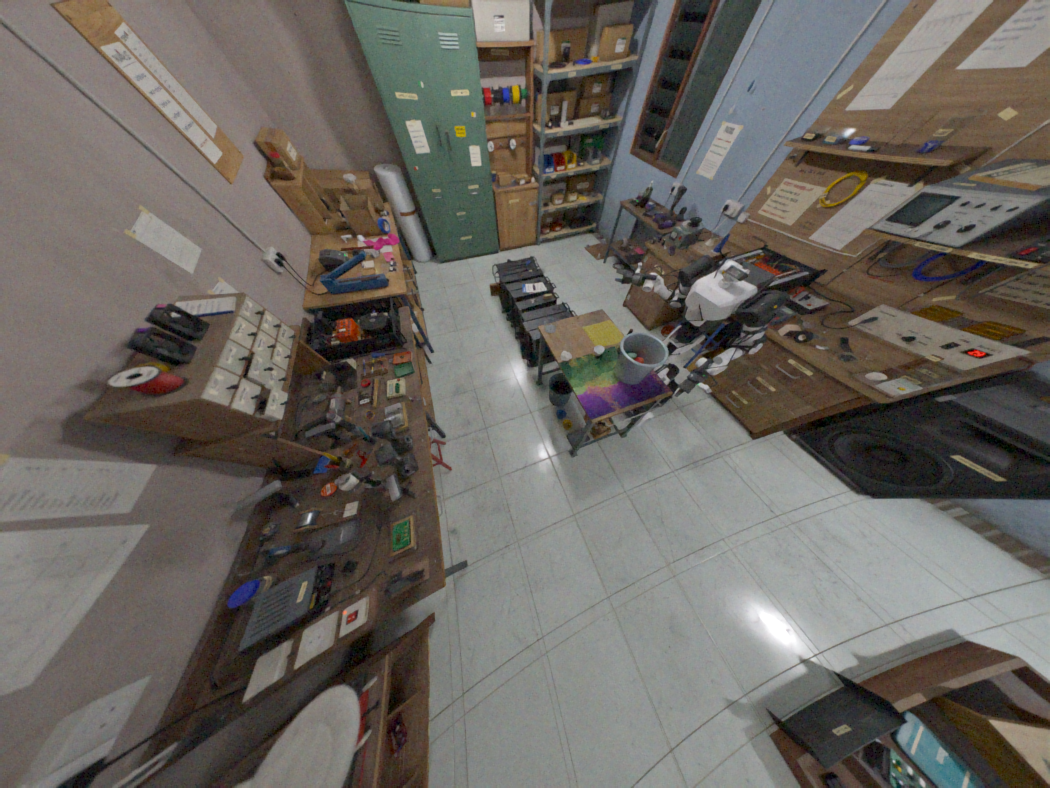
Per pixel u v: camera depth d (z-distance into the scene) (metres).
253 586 1.040
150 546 0.957
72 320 0.995
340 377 1.692
